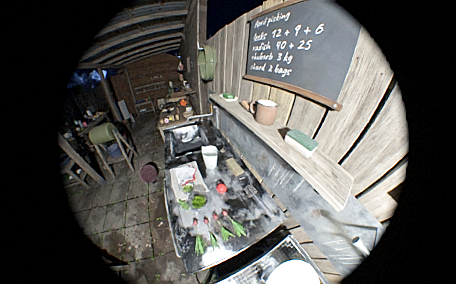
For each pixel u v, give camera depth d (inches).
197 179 27.57
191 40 43.62
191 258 12.78
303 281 8.69
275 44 11.52
